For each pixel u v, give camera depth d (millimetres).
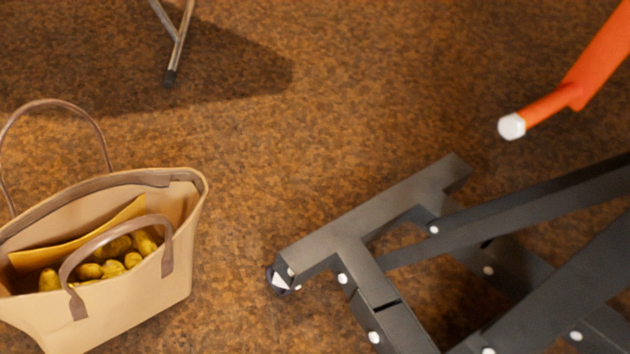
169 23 1503
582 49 1562
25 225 1038
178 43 1534
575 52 1557
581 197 711
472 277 1225
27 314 972
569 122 1436
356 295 1052
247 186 1339
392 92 1484
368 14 1630
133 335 1159
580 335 1026
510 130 574
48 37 1581
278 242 1266
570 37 1585
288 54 1551
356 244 1088
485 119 1440
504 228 817
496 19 1621
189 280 1152
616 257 725
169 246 961
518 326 915
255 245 1262
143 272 984
